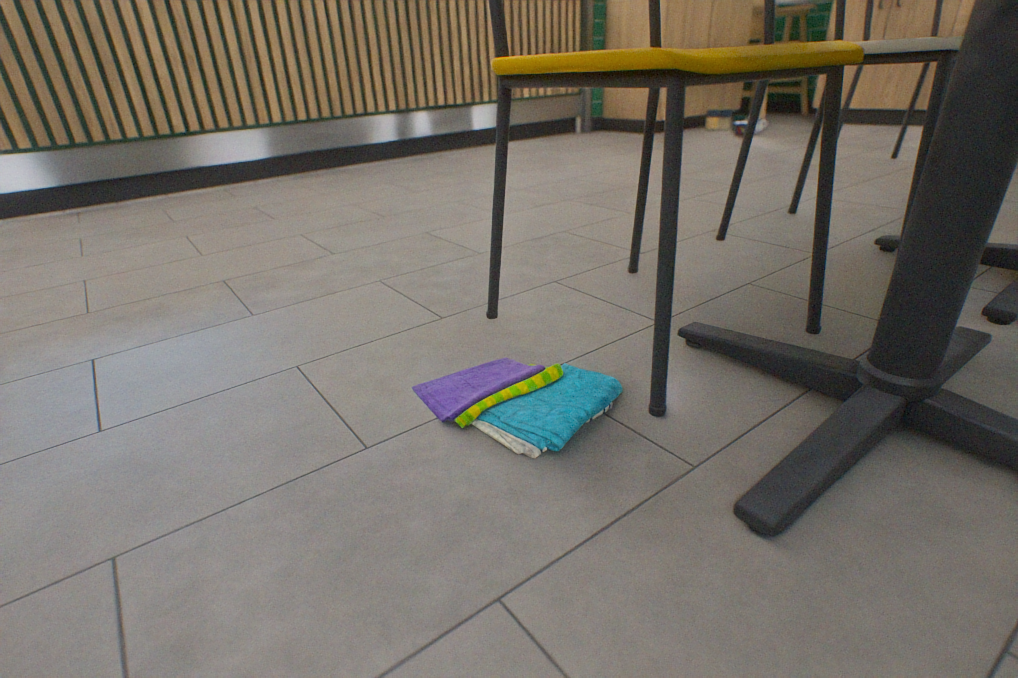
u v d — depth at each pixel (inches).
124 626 20.10
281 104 106.72
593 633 18.91
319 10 104.22
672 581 20.61
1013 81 20.20
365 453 28.64
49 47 84.22
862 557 21.08
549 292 47.29
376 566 22.00
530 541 22.76
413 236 65.64
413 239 64.47
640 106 142.23
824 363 29.90
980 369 32.70
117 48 88.89
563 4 135.30
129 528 24.59
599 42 144.16
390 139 122.06
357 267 56.28
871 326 38.47
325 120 112.63
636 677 17.46
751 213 67.27
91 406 34.37
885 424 25.78
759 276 48.17
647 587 20.44
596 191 82.90
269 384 35.65
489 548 22.54
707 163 100.11
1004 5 19.65
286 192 96.48
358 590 21.01
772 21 48.02
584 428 29.58
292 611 20.31
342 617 19.98
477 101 130.81
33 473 28.56
